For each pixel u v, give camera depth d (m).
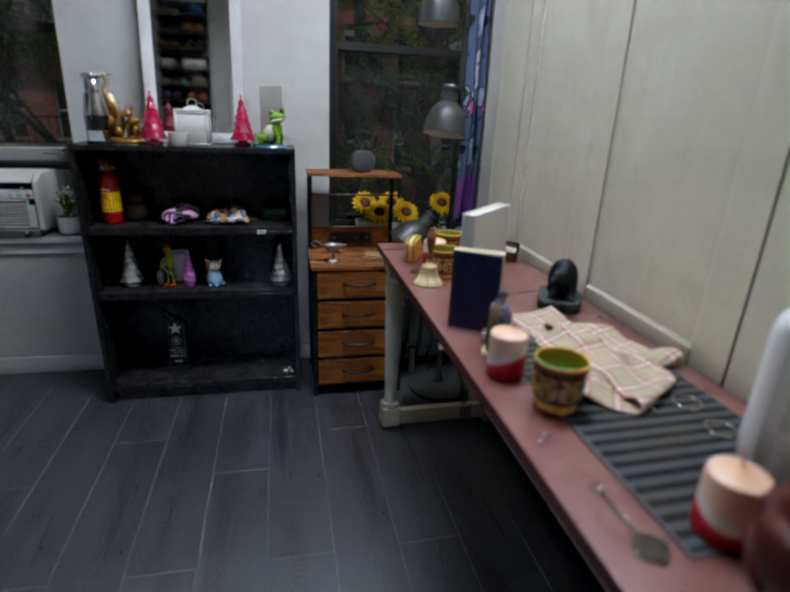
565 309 1.266
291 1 2.066
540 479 0.698
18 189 2.052
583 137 1.383
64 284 2.253
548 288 1.358
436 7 1.783
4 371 2.318
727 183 0.934
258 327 2.458
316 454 1.904
